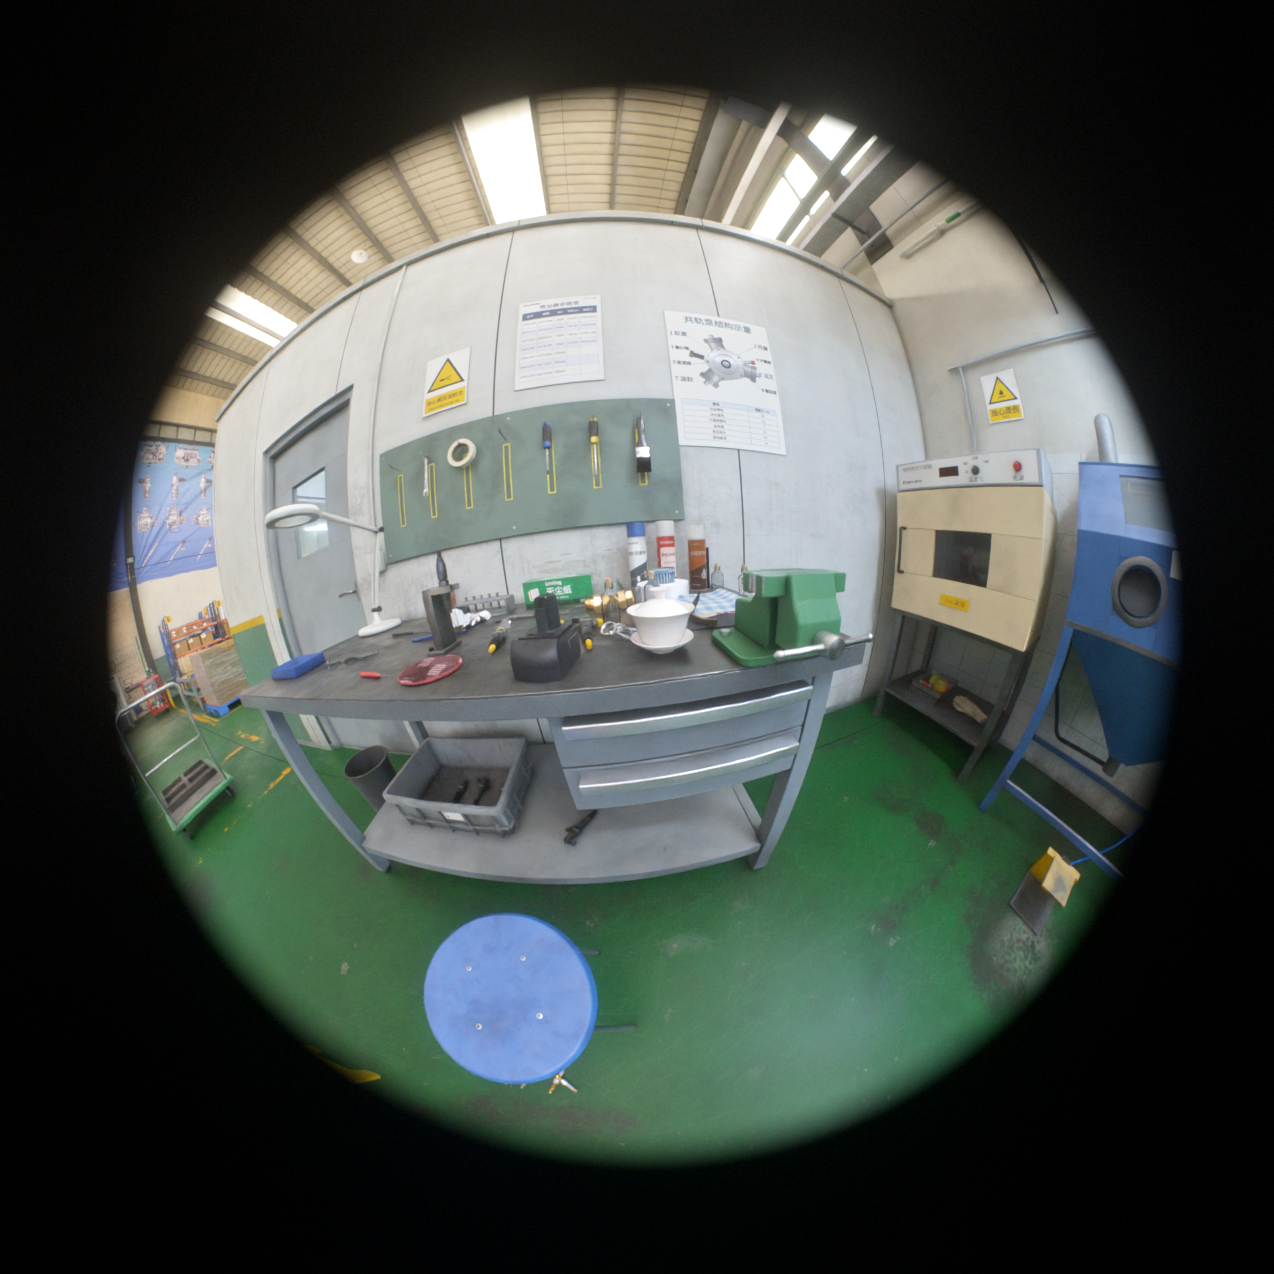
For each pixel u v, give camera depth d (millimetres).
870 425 931
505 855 584
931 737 952
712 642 442
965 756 736
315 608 875
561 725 379
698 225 470
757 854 617
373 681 344
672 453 891
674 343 754
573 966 211
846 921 388
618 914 552
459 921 442
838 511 1050
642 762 419
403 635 653
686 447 905
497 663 413
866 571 1163
